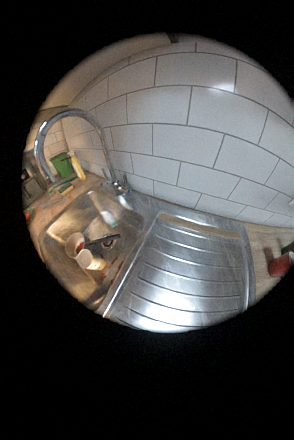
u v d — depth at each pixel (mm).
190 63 82
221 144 172
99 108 202
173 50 64
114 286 95
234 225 263
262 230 224
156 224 268
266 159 138
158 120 188
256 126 114
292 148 79
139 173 321
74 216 255
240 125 131
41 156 53
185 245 213
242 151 159
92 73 92
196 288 114
